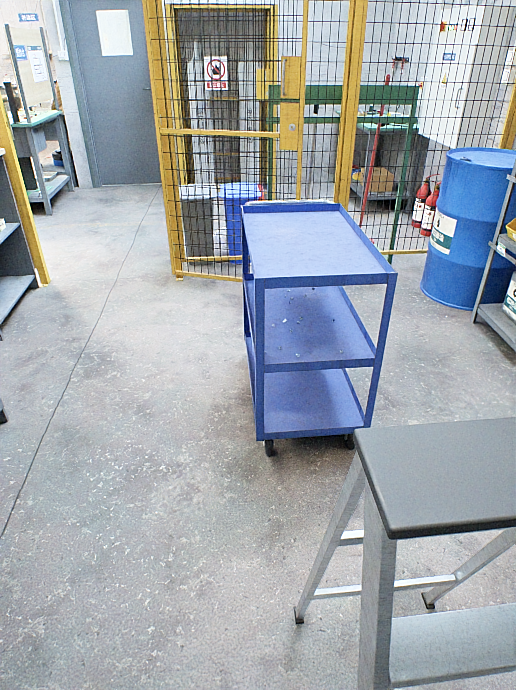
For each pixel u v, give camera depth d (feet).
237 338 8.605
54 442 6.356
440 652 1.953
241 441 6.392
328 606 4.499
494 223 8.467
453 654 1.945
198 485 5.752
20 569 4.794
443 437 1.914
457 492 1.677
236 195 10.473
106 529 5.216
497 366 7.872
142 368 7.812
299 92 7.828
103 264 11.463
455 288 9.418
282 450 6.252
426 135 12.340
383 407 6.988
